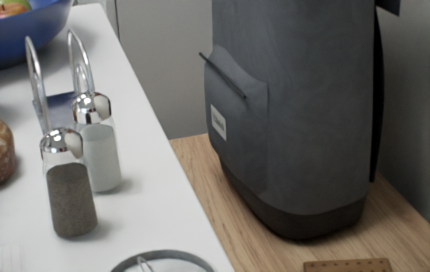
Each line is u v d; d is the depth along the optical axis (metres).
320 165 0.908
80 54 0.904
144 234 0.532
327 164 0.911
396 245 0.955
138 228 0.540
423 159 1.051
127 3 1.233
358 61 0.864
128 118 0.720
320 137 0.892
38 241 0.529
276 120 0.890
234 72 0.957
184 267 0.314
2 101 0.780
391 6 0.916
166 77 1.317
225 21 0.986
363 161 0.936
